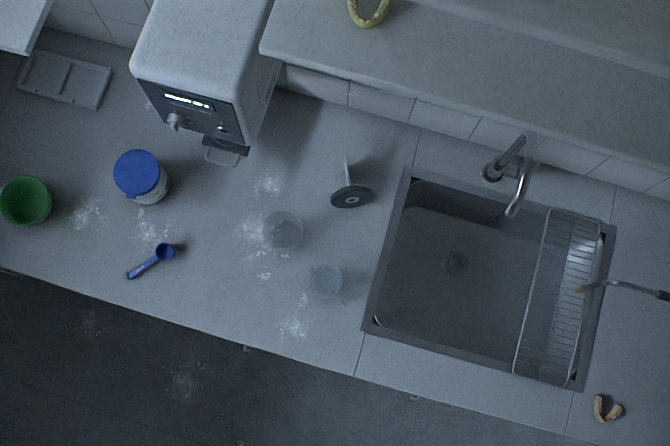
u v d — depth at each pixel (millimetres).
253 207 1575
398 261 1768
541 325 1739
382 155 1608
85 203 1570
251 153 1603
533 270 1769
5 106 1618
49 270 1534
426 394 1492
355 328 1520
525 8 660
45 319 2395
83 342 2380
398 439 2331
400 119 1610
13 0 1134
